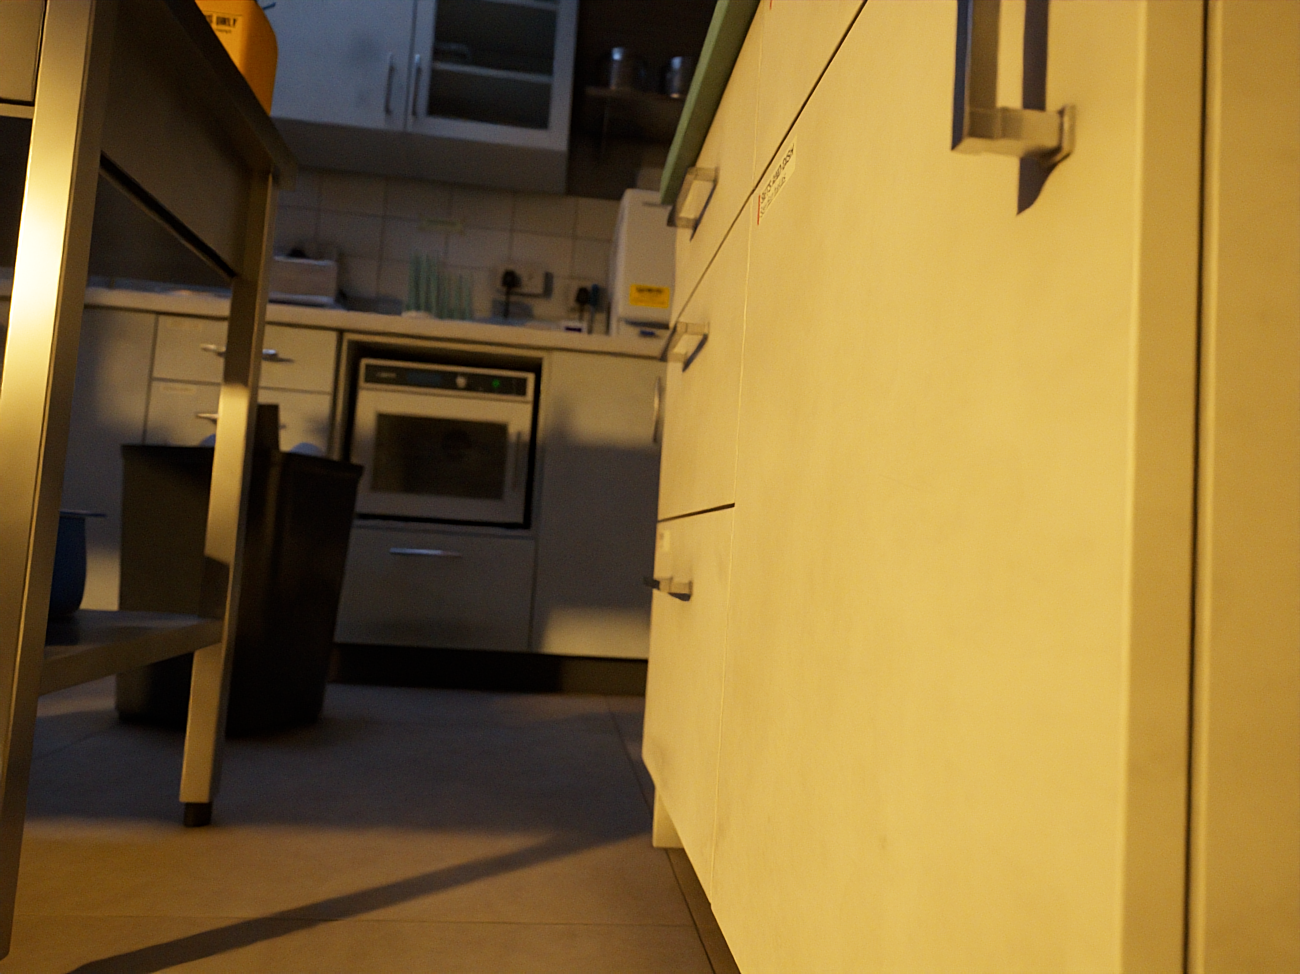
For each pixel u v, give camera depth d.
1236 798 0.211
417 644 2.101
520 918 0.849
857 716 0.383
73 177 0.663
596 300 2.567
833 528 0.433
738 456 0.666
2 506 0.642
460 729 1.683
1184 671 0.213
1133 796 0.210
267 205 1.094
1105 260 0.231
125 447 1.585
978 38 0.250
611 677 2.219
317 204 2.721
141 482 1.572
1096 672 0.222
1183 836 0.211
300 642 1.588
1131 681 0.211
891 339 0.376
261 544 1.499
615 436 2.189
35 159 0.660
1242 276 0.220
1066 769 0.231
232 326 1.079
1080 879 0.222
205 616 1.054
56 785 1.170
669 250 2.262
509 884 0.932
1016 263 0.276
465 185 2.780
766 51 0.673
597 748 1.599
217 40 0.868
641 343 2.192
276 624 1.527
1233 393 0.218
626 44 2.884
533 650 2.132
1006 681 0.264
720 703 0.665
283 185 1.135
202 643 0.997
